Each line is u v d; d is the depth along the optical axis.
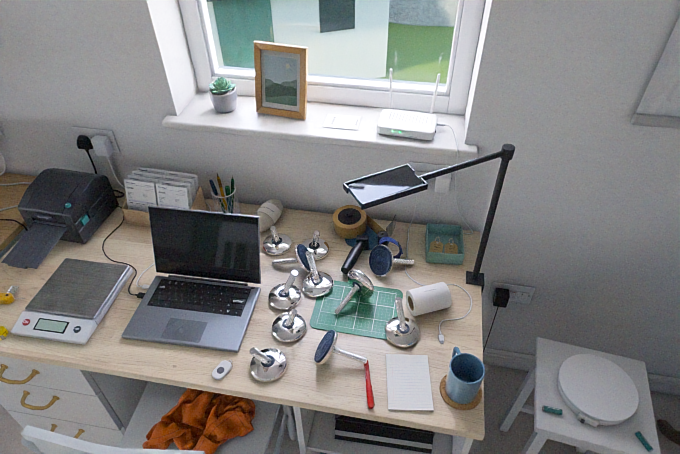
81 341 1.299
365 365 1.245
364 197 1.025
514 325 1.924
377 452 1.437
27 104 1.643
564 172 1.436
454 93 1.513
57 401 1.507
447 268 1.500
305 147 1.547
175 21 1.482
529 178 1.471
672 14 1.121
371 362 1.265
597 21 1.158
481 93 1.324
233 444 1.402
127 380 1.576
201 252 1.417
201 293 1.414
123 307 1.401
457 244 1.569
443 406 1.177
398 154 1.500
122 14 1.367
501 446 1.848
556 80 1.265
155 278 1.459
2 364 1.398
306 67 1.458
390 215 1.668
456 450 1.352
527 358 2.027
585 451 1.815
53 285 1.418
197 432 1.424
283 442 1.863
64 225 1.540
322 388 1.213
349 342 1.309
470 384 1.110
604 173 1.415
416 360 1.262
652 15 1.130
